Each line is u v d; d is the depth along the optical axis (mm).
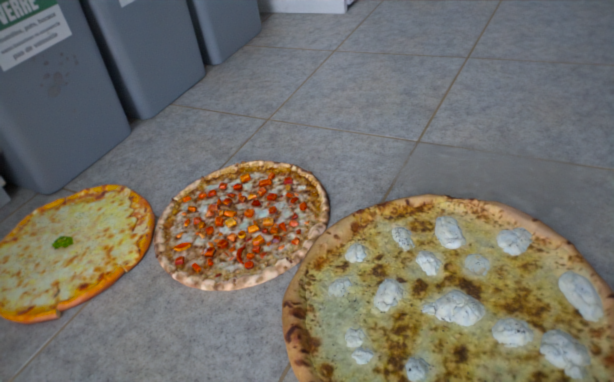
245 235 750
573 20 1125
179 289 705
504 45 1095
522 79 971
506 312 569
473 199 706
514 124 862
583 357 506
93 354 645
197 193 864
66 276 758
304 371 546
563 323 545
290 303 617
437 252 656
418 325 575
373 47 1219
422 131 899
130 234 809
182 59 1183
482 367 524
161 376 600
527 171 761
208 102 1155
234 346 612
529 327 548
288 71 1206
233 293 679
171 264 734
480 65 1046
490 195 736
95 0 957
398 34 1249
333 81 1119
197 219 796
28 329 701
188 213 825
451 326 568
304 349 569
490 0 1306
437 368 531
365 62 1163
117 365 624
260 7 1573
